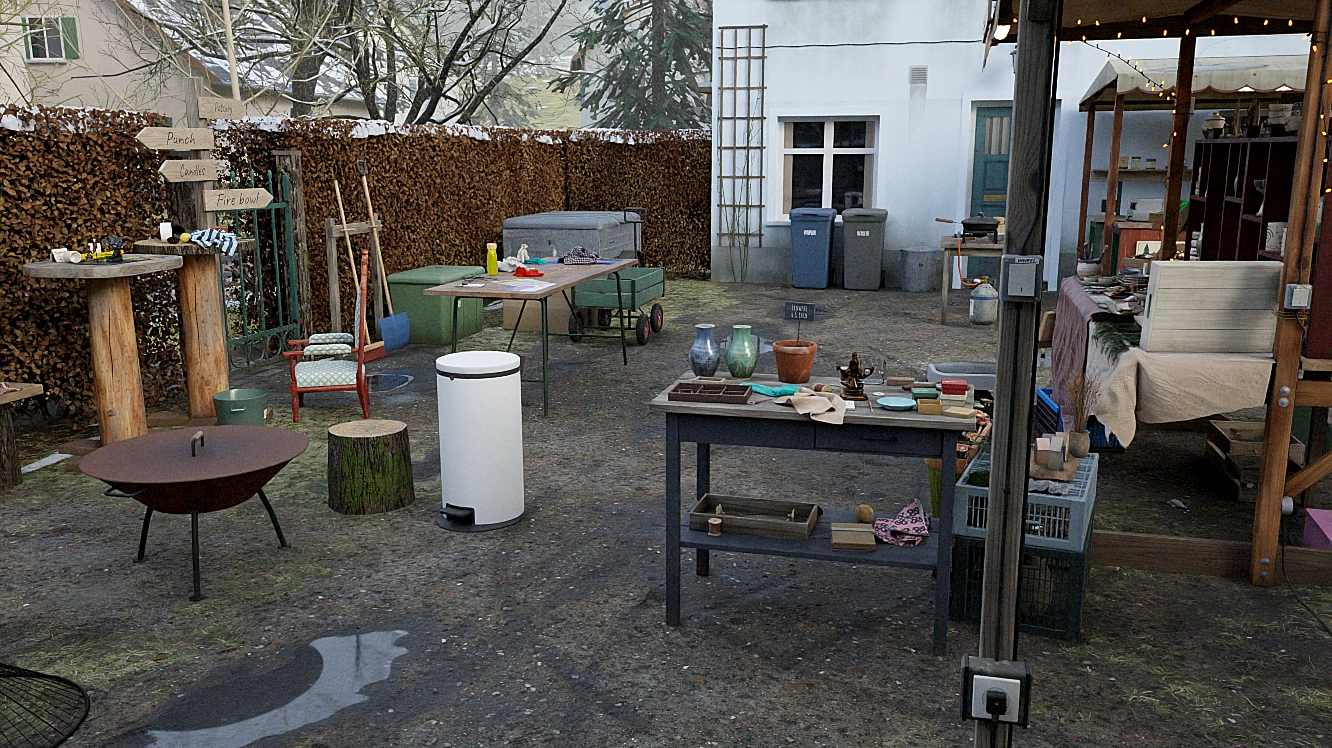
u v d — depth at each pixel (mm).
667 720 3028
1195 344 3950
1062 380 5665
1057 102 11766
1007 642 2130
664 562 4176
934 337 9112
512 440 4554
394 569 4115
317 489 5081
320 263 8378
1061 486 3515
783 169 12676
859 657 3400
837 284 12597
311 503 4881
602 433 6064
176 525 4605
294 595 3881
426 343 8820
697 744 2907
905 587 3939
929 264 11864
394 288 8775
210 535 4485
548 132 12918
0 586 3979
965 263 12334
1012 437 2050
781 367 3743
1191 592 3902
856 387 3502
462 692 3186
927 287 11927
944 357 8244
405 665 3353
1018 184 1959
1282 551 3926
